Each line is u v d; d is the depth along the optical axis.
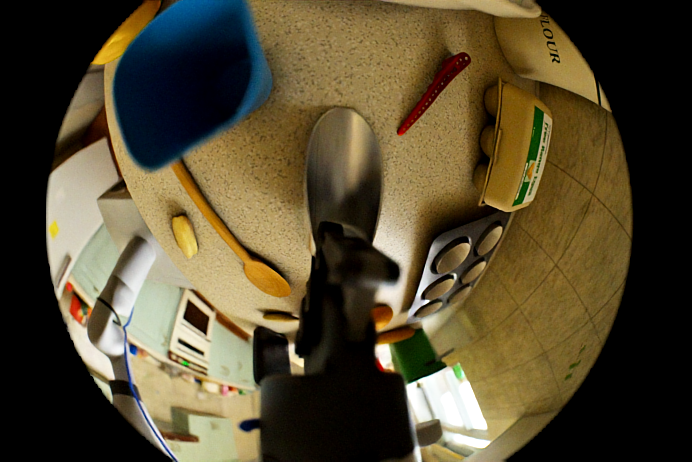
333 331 0.064
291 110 0.127
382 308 0.323
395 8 0.078
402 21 0.087
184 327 1.078
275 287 0.235
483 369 0.328
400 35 0.097
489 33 0.080
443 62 0.109
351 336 0.066
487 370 0.308
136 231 0.273
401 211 0.207
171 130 0.058
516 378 0.180
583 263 0.092
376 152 0.142
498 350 0.288
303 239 0.203
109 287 0.141
